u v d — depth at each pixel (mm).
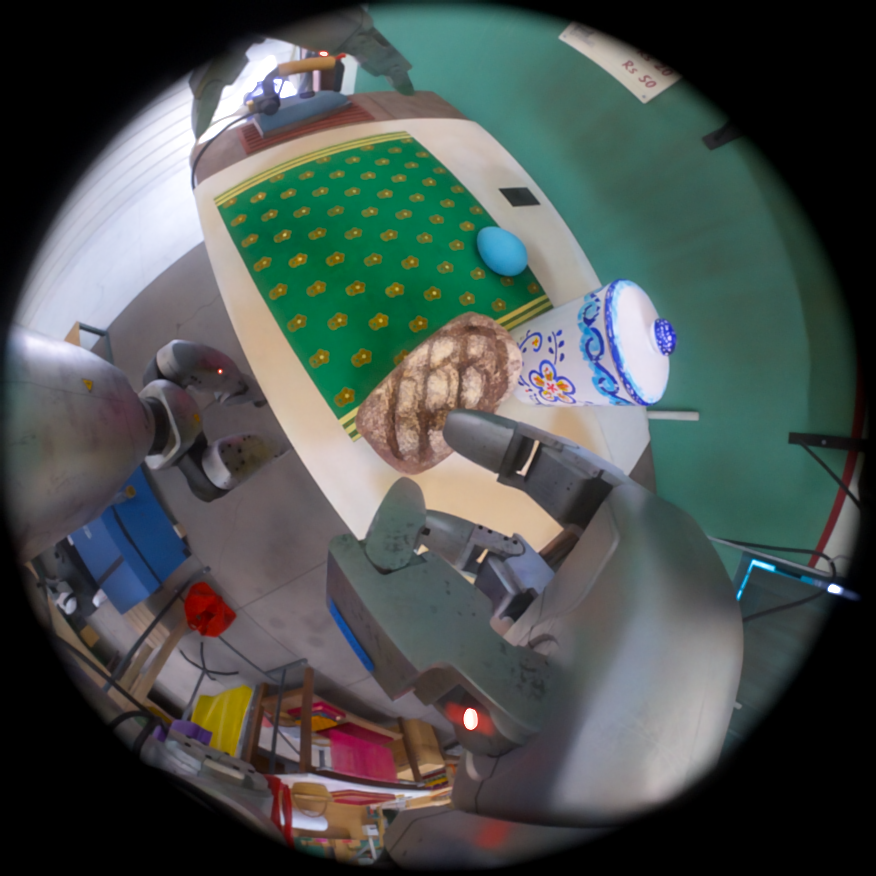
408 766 842
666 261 258
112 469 119
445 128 261
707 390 307
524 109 214
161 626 615
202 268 767
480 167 288
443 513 131
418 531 68
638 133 121
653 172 160
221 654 874
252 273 219
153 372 268
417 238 269
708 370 289
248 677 924
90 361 101
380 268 264
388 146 241
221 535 908
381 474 284
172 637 606
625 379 162
